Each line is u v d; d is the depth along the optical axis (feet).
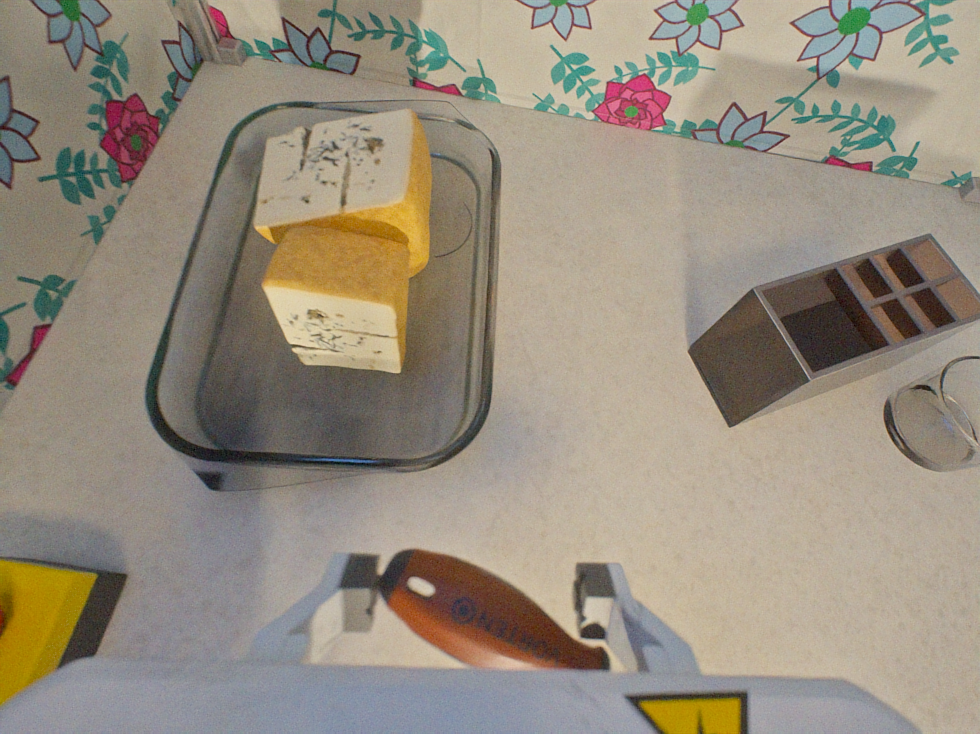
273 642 0.431
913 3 1.333
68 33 1.231
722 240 1.632
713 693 0.390
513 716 0.363
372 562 0.530
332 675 0.383
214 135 1.615
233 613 1.105
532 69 1.654
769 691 0.396
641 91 1.667
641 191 1.683
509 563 1.195
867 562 1.270
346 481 1.235
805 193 1.745
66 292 1.351
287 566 1.150
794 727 0.371
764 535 1.274
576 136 1.754
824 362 1.400
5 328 1.201
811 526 1.293
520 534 1.223
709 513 1.283
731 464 1.339
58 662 0.952
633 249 1.586
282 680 0.375
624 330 1.469
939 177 1.795
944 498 1.355
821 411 1.424
